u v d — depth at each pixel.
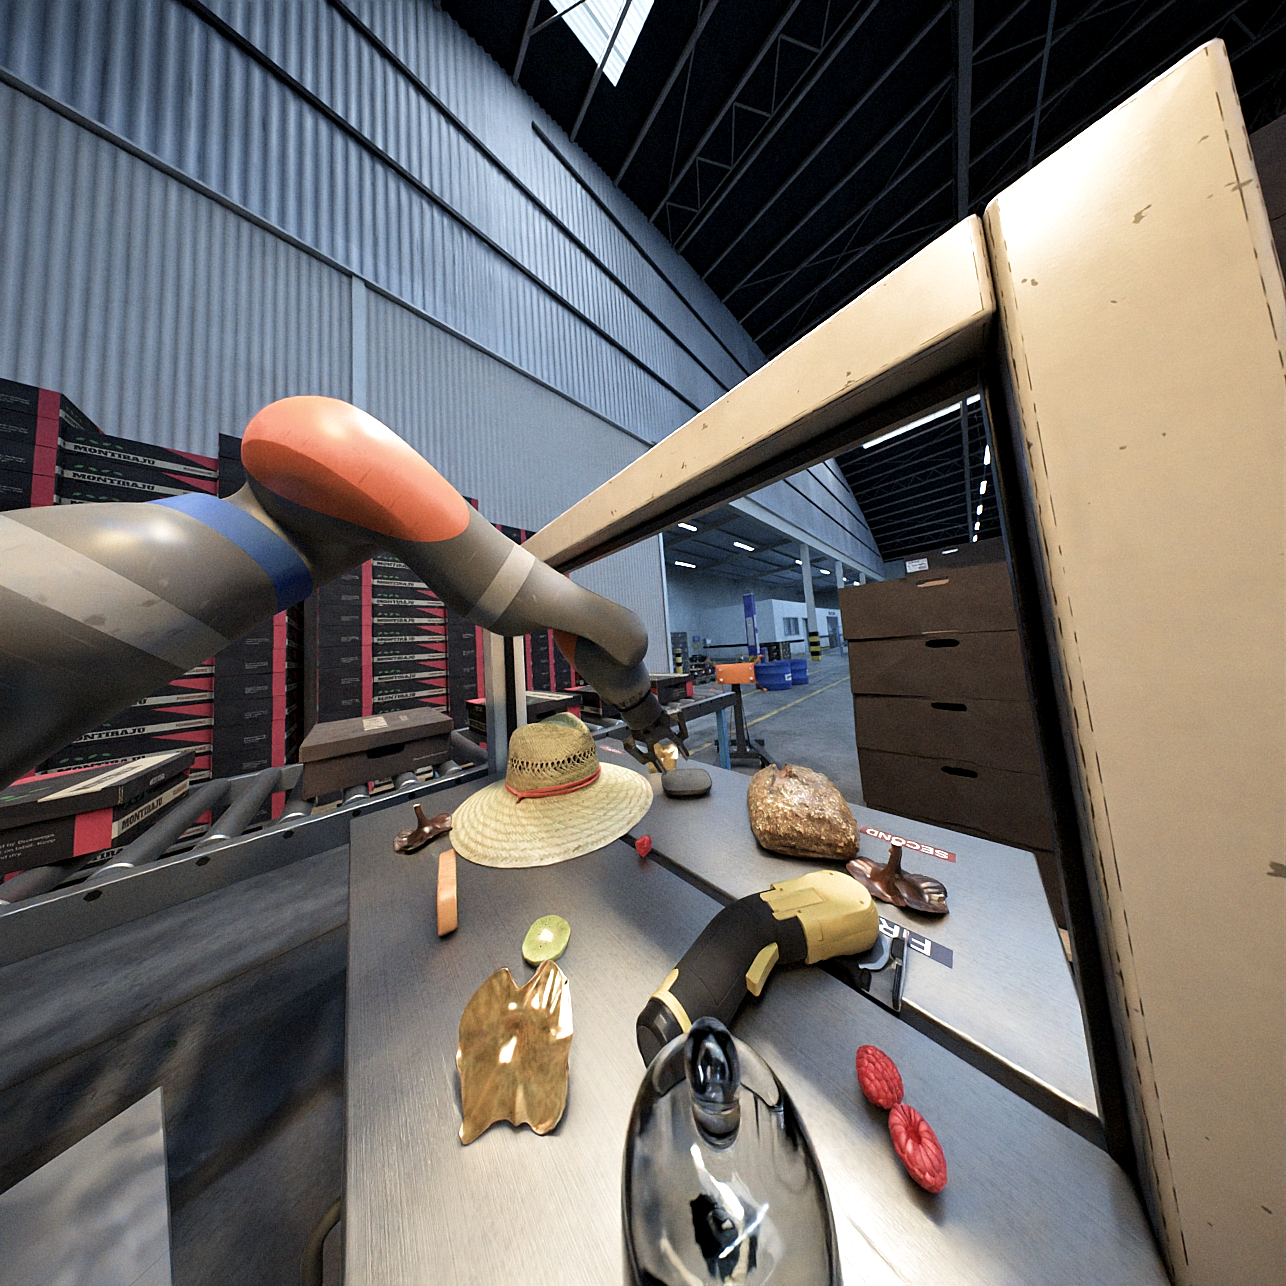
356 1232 0.162
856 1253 0.147
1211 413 0.131
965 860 0.385
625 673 0.523
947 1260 0.144
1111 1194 0.157
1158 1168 0.141
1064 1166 0.166
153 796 0.661
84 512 0.216
